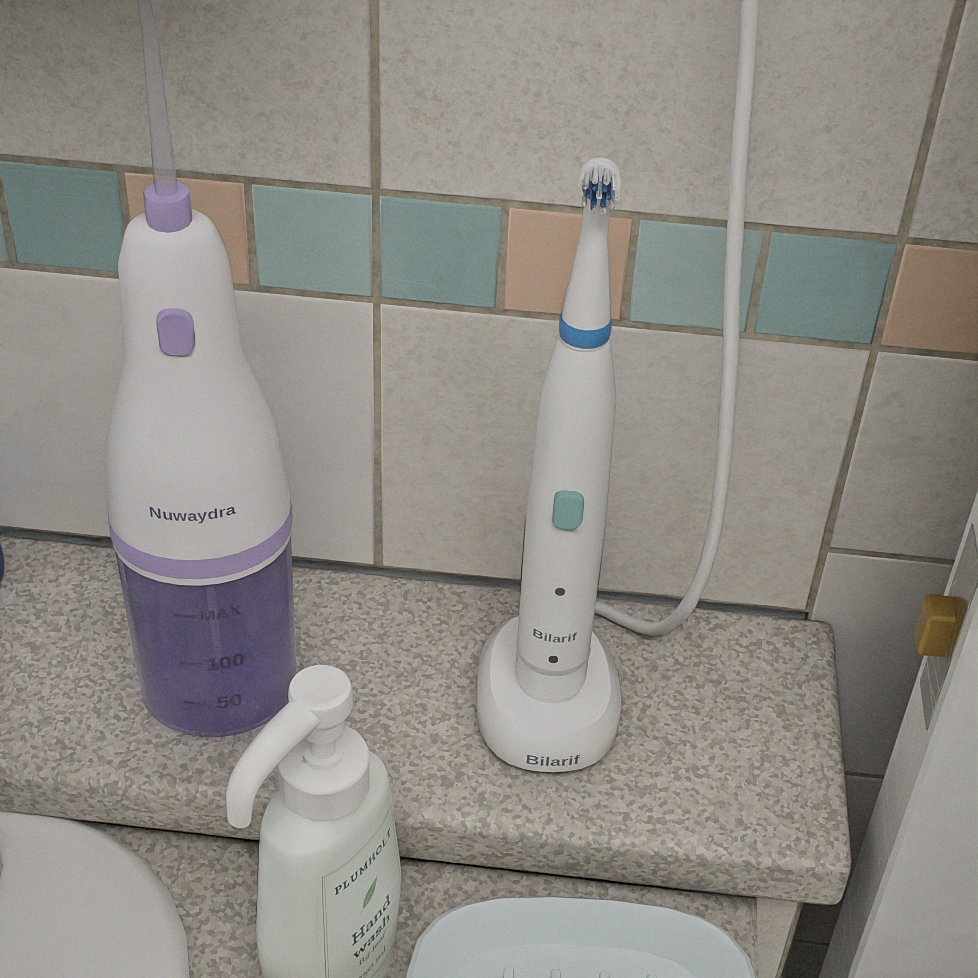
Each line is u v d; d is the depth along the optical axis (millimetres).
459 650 700
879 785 799
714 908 652
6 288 653
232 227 621
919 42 542
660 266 612
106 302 652
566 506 571
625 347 639
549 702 647
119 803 645
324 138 591
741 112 532
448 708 674
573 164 587
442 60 565
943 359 627
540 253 614
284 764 529
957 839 597
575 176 590
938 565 699
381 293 635
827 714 681
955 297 607
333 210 611
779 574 711
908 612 719
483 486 696
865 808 812
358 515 716
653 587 725
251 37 568
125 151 604
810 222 592
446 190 600
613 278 618
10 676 678
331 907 550
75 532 742
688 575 718
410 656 696
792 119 566
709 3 541
